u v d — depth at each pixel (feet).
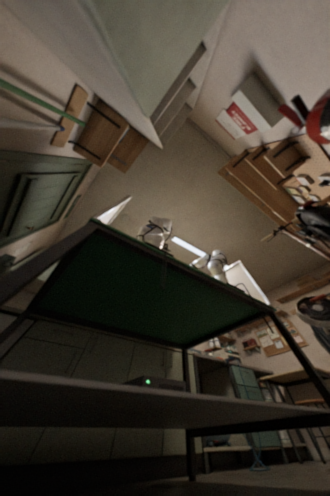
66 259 2.687
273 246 8.538
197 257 8.883
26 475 2.562
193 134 5.395
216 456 5.548
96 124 3.448
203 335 4.932
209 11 1.142
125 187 6.419
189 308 3.959
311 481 2.578
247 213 7.284
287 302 9.662
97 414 1.817
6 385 0.972
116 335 4.841
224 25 1.753
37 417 1.836
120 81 1.073
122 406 1.536
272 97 2.163
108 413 1.792
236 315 4.233
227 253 8.759
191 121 5.051
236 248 8.555
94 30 0.660
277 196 5.048
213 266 4.286
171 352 5.513
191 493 2.192
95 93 2.965
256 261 9.200
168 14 0.835
